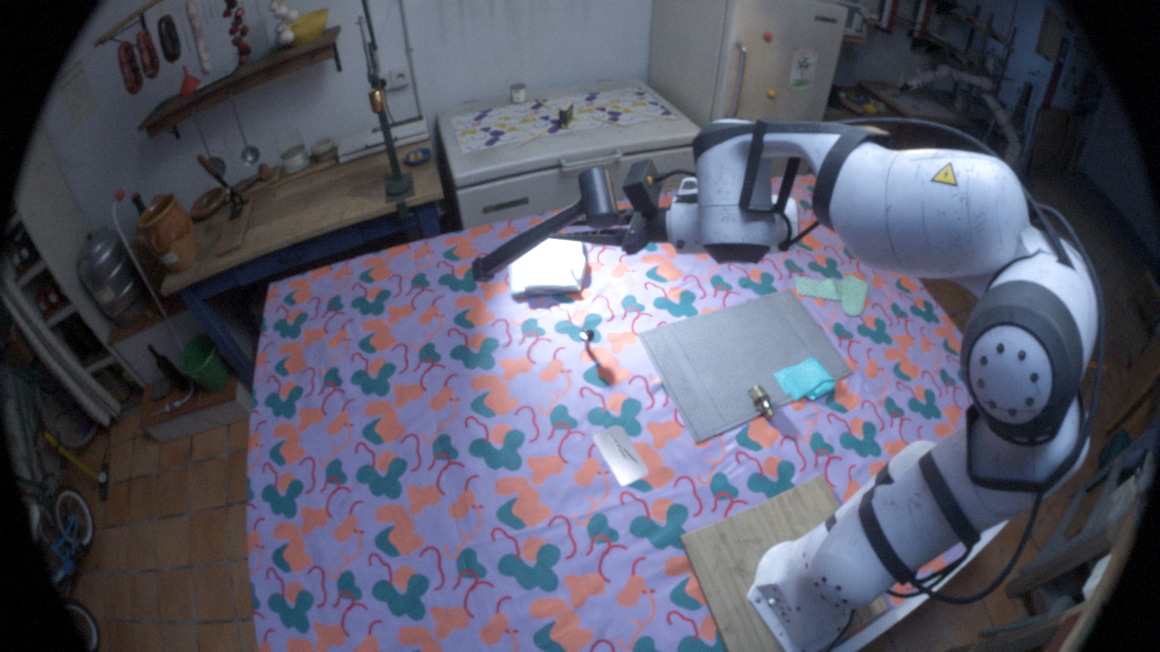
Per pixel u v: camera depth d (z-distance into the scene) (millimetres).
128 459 1591
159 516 1442
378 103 1197
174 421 1617
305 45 1210
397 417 954
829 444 911
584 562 777
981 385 228
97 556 1204
